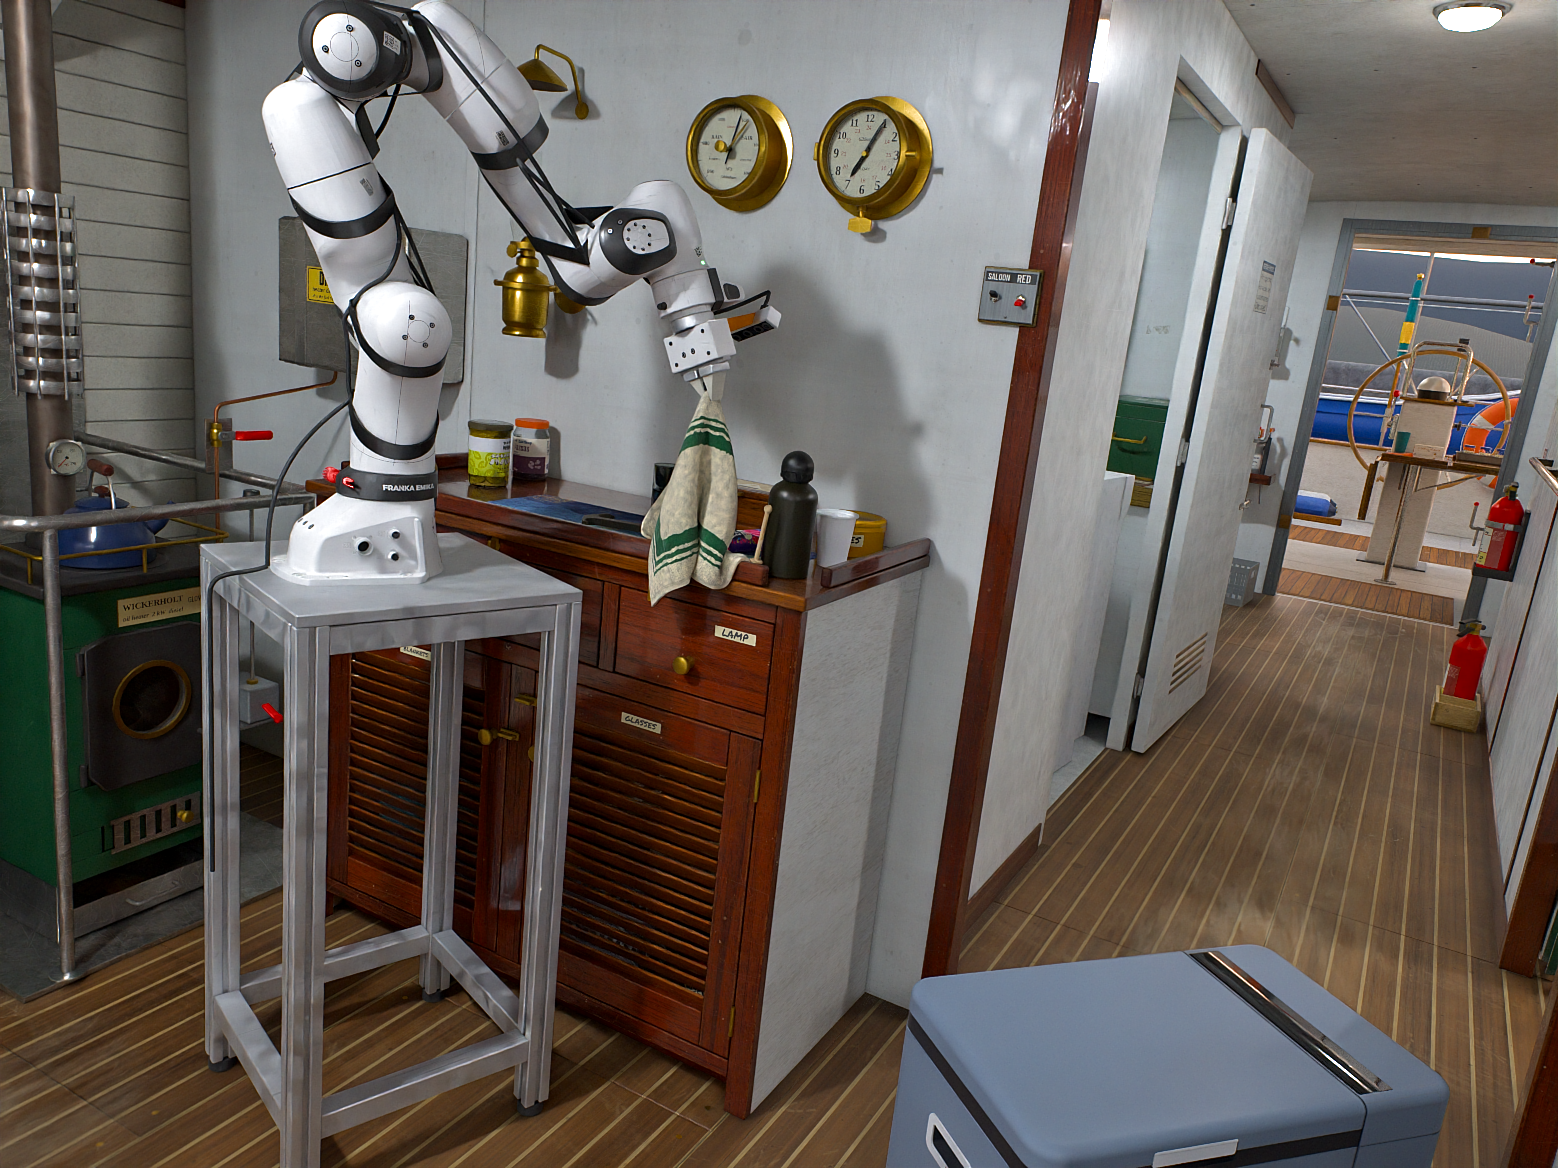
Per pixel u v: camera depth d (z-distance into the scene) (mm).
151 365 2829
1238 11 2821
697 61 2095
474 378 2476
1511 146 4197
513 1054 1760
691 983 1873
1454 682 4419
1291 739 3992
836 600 1719
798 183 2036
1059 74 1788
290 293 2465
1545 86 3308
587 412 2343
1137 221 2514
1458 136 4107
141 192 2727
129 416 2809
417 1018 2023
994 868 2616
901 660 2036
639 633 1801
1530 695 3197
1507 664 3982
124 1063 1846
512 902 2034
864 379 2033
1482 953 2657
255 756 2997
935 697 2064
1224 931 2624
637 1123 1825
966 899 2146
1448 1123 2045
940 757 2078
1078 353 2337
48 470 2142
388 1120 1778
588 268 1587
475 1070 1721
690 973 1959
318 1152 1584
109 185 2661
